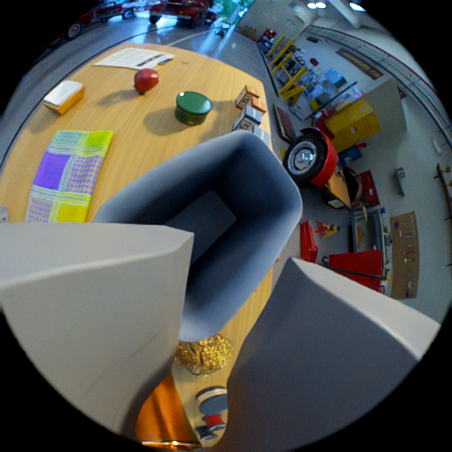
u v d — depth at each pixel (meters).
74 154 0.153
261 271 0.124
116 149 0.206
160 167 0.102
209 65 0.404
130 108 0.230
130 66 0.239
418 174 1.041
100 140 0.176
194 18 1.842
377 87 0.884
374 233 2.191
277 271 1.378
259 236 0.165
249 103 0.322
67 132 0.139
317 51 3.533
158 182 0.105
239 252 0.161
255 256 0.139
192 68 0.354
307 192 1.968
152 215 0.135
